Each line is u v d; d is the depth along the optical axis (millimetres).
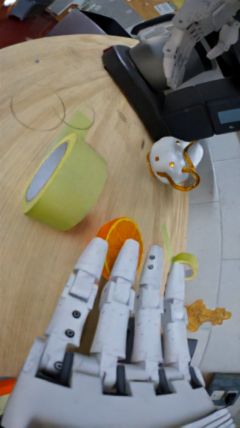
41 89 115
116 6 695
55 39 112
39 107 116
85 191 83
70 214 85
